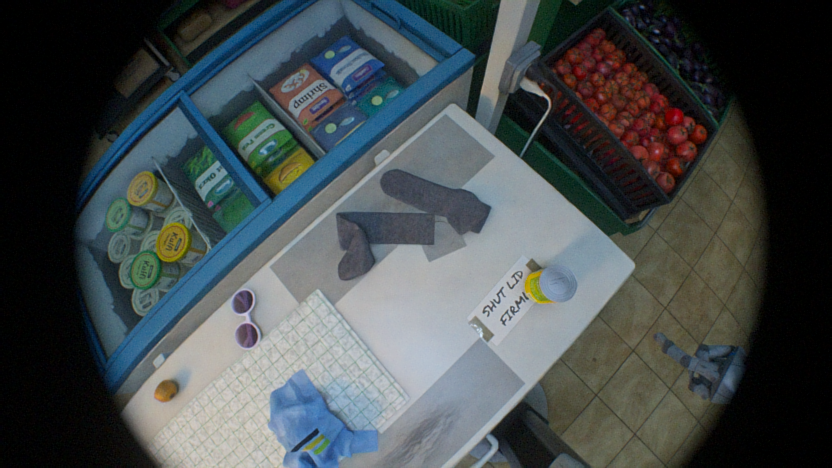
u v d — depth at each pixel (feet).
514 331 2.181
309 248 2.369
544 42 3.077
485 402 2.074
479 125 2.578
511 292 2.243
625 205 3.132
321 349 2.177
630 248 5.182
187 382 2.148
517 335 2.174
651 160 2.743
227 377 2.142
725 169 5.495
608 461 4.378
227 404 2.093
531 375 2.106
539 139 5.243
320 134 3.468
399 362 2.155
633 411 4.548
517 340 2.166
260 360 2.166
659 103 2.992
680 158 2.759
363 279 2.300
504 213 2.389
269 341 2.199
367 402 2.084
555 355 2.132
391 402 2.081
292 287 2.302
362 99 3.781
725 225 5.218
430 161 2.512
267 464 1.989
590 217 3.656
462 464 4.474
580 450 4.448
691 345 4.744
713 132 2.791
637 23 3.122
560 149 3.217
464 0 3.194
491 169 2.479
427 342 2.181
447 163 2.503
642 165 2.720
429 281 2.282
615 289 2.228
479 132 2.562
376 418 2.057
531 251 2.313
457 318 2.214
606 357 4.774
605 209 3.329
